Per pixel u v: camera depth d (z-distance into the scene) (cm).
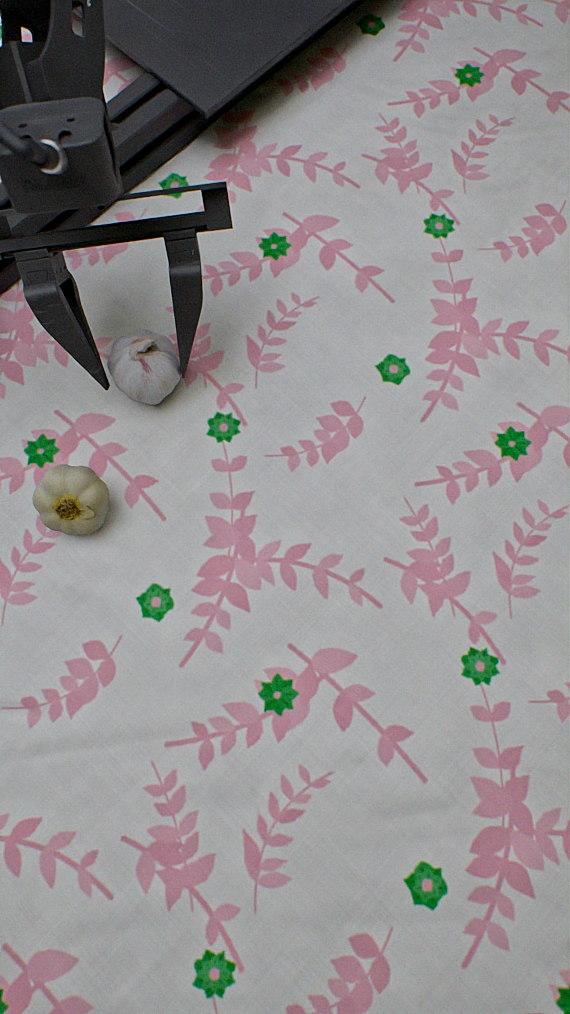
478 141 46.9
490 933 32.8
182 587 38.0
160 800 34.8
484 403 41.1
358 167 46.4
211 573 38.2
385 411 41.0
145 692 36.4
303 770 35.1
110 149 26.4
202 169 46.5
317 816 34.5
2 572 38.4
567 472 39.7
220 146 47.1
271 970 32.5
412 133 47.2
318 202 45.6
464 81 48.5
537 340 42.3
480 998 32.0
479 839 34.0
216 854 34.0
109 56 49.6
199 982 32.4
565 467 39.8
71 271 44.2
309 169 46.4
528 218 44.9
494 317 42.8
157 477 40.0
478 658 36.6
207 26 44.2
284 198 45.7
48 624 37.5
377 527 38.9
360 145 46.9
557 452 40.1
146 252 44.6
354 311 43.1
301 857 33.9
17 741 35.7
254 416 41.0
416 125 47.4
